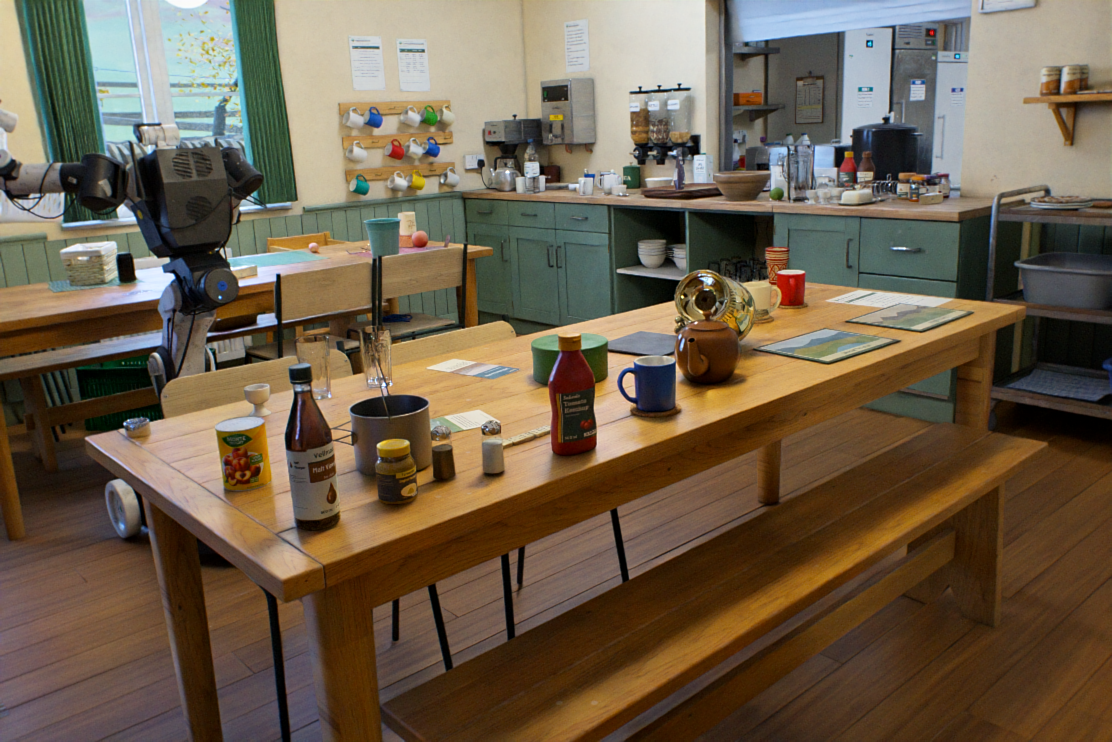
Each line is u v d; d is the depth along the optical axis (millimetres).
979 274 3888
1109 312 3367
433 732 1383
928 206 3918
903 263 3919
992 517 2365
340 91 5439
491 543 1502
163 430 1839
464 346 2443
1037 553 2812
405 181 5714
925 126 7199
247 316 4424
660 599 1735
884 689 2190
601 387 1997
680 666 1521
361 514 1393
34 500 3596
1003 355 4173
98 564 3026
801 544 1929
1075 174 3894
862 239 4038
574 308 5535
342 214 5565
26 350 3177
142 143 2971
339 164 5508
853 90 6497
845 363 2098
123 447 1748
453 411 1876
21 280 4500
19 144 4410
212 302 2881
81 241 4647
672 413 1786
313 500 1326
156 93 4898
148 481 1568
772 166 4890
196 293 2897
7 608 2764
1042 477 3377
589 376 1584
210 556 3046
